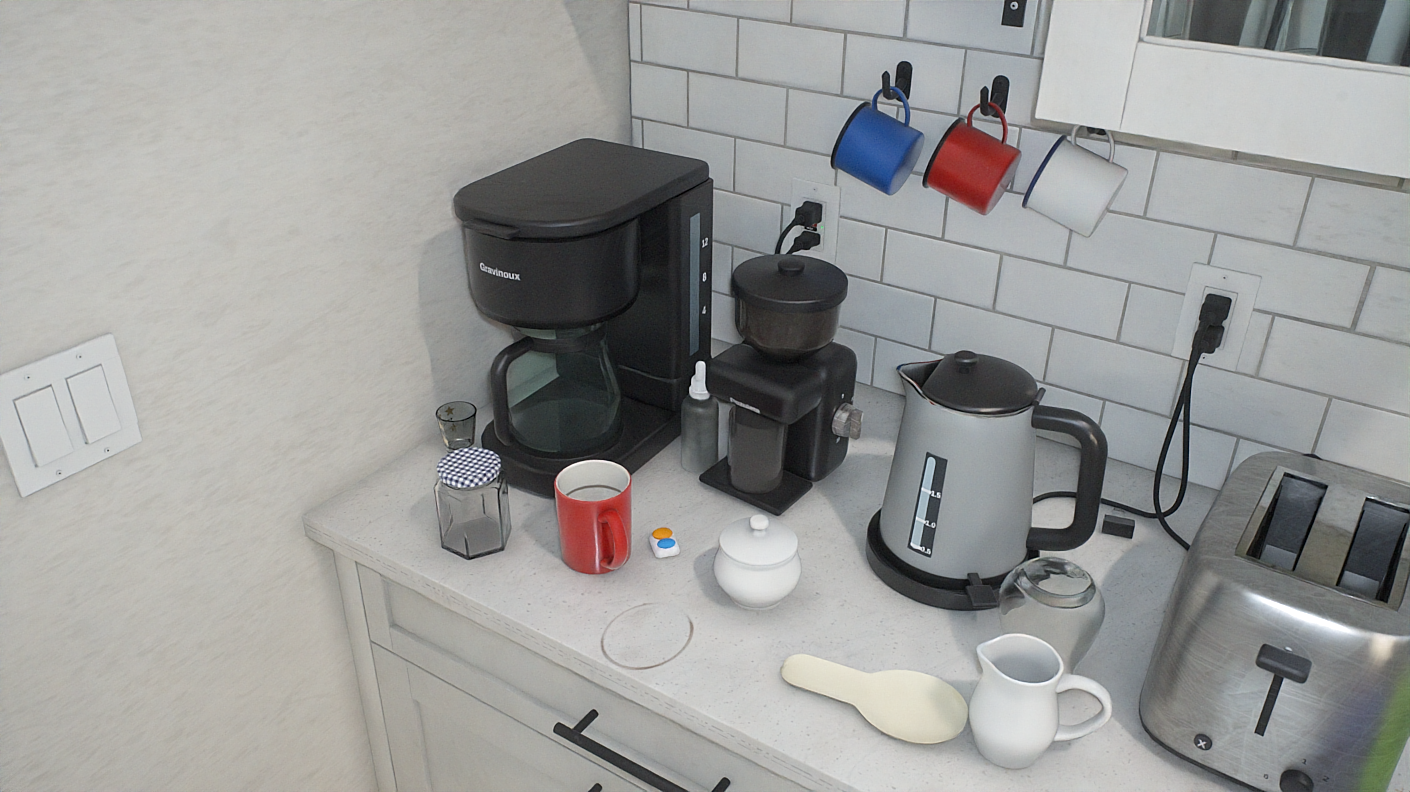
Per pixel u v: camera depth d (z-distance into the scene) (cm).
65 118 92.4
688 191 127.2
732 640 109.1
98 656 109.4
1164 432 132.8
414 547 121.5
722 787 106.8
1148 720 97.0
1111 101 89.6
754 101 145.1
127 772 116.2
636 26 150.4
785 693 103.0
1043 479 134.1
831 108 139.4
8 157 89.5
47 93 90.6
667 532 121.2
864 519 126.7
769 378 120.9
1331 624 83.8
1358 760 86.3
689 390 130.7
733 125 148.4
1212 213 119.7
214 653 121.5
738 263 157.3
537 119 141.1
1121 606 114.0
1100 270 129.0
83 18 91.4
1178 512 128.5
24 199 91.5
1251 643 87.2
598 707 116.3
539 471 127.7
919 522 112.0
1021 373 110.6
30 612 102.1
